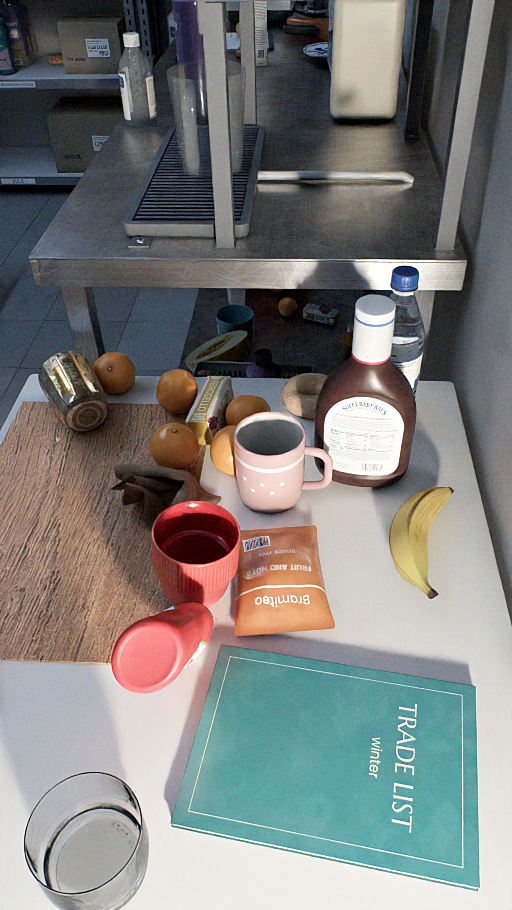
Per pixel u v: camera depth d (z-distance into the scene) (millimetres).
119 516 834
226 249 997
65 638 710
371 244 999
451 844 555
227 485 874
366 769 601
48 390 941
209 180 1137
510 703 651
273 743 620
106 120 3296
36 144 3761
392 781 593
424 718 634
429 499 803
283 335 2135
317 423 820
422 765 602
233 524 697
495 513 840
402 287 820
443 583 755
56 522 829
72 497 859
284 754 612
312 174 1165
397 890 540
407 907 531
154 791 599
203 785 594
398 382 768
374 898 536
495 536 837
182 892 542
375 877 547
